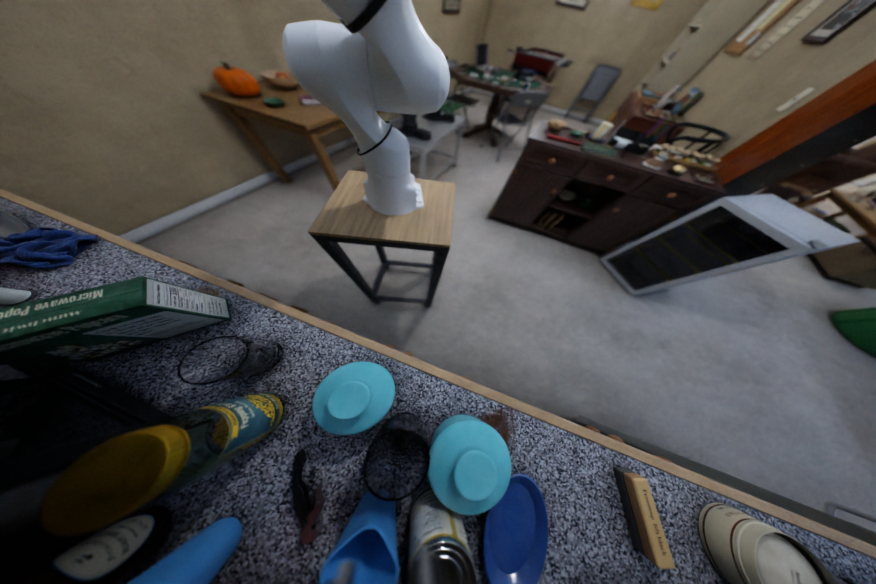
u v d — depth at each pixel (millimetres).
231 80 1184
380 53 264
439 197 675
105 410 265
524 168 1380
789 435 1190
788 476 1074
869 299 1991
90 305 258
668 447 1083
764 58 1502
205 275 437
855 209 2205
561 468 328
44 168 991
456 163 2514
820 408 1306
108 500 160
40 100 903
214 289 424
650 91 2487
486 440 282
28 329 236
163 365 341
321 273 1420
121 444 178
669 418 1164
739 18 1967
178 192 1429
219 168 1546
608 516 303
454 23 2833
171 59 1123
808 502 1022
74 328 255
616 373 1274
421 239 558
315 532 254
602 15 2997
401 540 267
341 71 297
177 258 1353
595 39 3207
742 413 1229
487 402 368
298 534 259
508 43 3573
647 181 1187
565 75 3668
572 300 1551
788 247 943
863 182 3811
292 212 1714
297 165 2029
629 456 348
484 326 1344
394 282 1451
